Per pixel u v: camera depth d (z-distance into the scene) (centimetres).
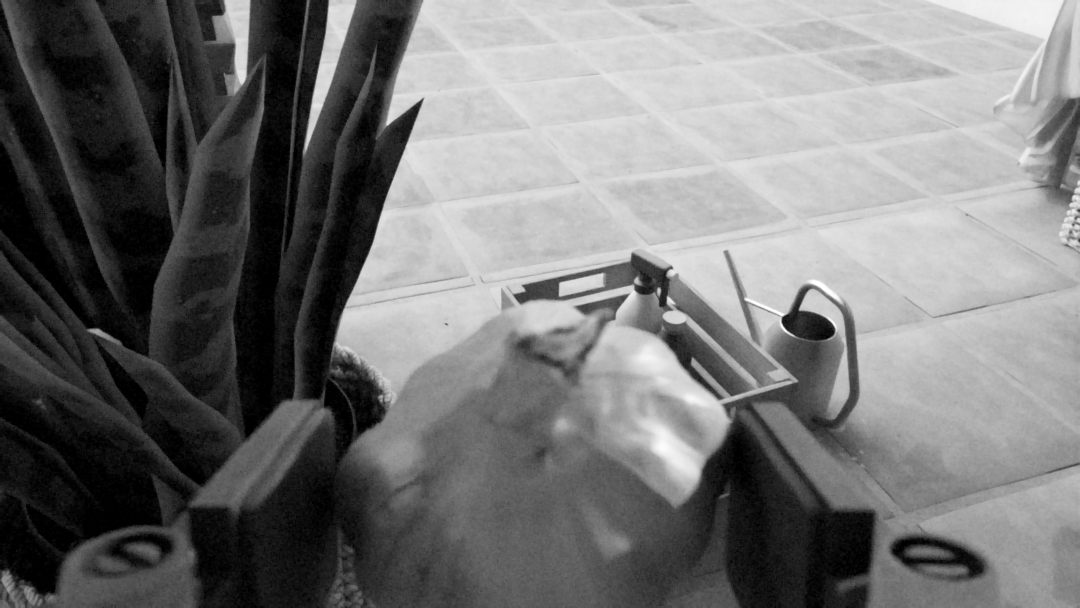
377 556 11.3
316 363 84.0
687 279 180.4
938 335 164.0
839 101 276.9
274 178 77.7
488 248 190.6
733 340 129.1
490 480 10.7
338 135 69.6
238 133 43.1
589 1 387.6
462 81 289.0
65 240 67.9
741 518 12.8
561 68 302.7
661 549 11.1
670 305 145.9
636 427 11.4
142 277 66.8
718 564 116.3
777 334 134.4
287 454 11.2
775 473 11.0
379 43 65.6
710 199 213.7
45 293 59.8
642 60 312.3
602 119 260.7
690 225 201.6
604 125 256.2
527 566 10.6
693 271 183.2
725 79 294.7
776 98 279.2
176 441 65.7
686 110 268.5
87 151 58.9
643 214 206.1
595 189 218.0
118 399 67.9
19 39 54.6
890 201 214.0
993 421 142.7
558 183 220.3
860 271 184.2
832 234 198.6
